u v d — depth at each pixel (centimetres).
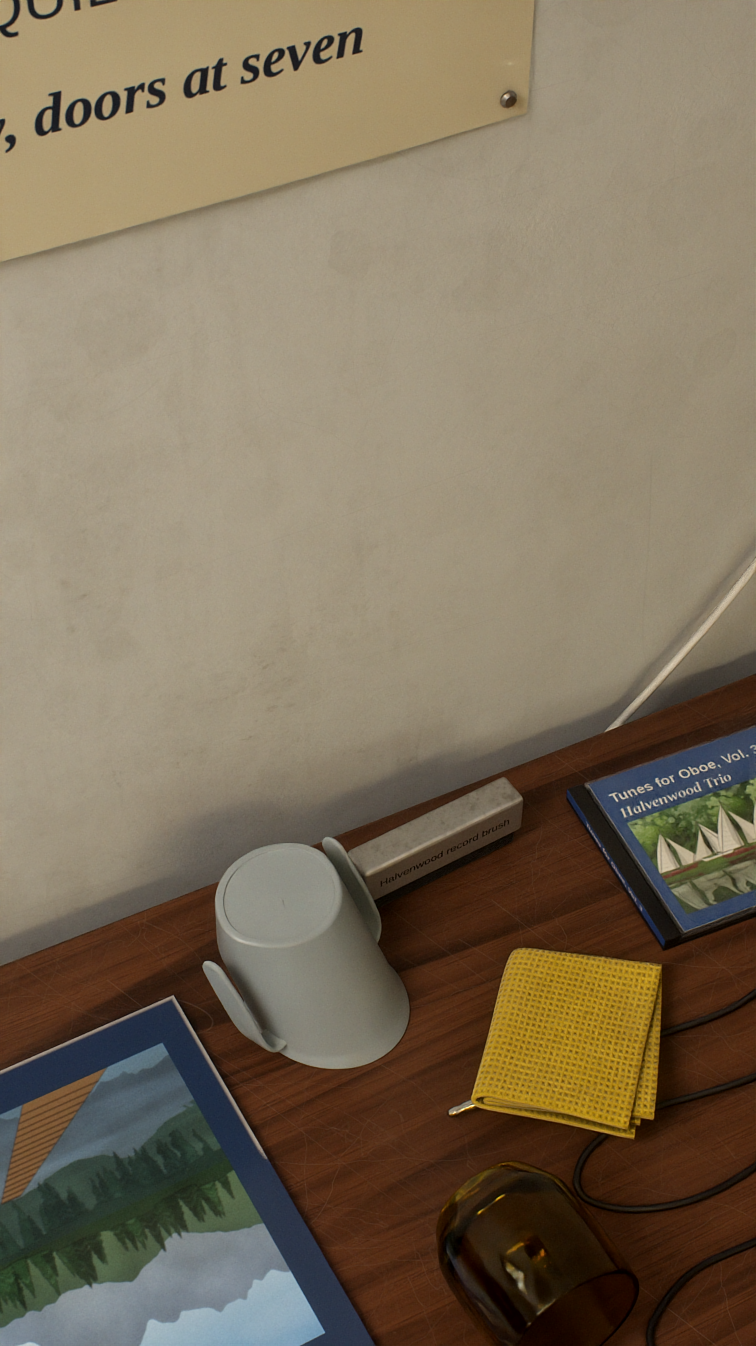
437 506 119.5
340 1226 112.2
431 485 118.1
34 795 120.3
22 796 119.8
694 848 128.4
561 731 140.4
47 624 111.5
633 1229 112.3
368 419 112.3
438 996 122.1
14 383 99.8
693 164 110.7
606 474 124.5
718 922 125.5
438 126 100.8
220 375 105.4
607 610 133.7
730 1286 110.2
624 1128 112.5
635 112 106.4
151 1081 117.3
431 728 133.5
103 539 109.3
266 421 109.0
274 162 97.6
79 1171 113.5
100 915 130.7
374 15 94.8
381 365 110.1
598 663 137.1
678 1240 111.9
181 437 107.0
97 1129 115.2
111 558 110.5
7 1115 115.7
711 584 137.0
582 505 125.5
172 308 101.1
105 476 106.4
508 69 100.6
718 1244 111.8
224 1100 116.5
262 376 106.8
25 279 96.1
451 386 113.5
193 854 130.9
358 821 136.6
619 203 110.1
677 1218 112.8
